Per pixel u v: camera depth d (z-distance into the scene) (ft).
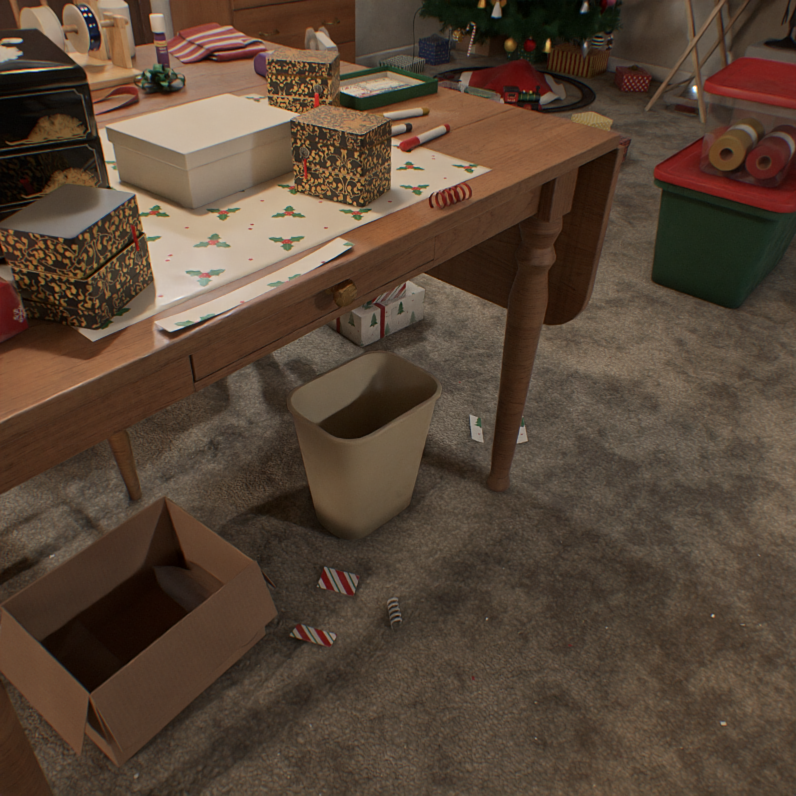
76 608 3.966
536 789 3.575
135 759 3.621
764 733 3.842
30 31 2.565
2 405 1.845
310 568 4.600
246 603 3.798
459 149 3.491
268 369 6.287
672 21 13.909
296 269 2.469
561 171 3.445
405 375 4.777
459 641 4.219
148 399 2.395
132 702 3.355
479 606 4.416
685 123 12.353
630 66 13.923
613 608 4.440
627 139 10.535
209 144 2.767
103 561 3.985
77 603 3.956
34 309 2.142
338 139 2.774
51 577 3.734
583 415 5.929
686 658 4.183
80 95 2.263
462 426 5.765
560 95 13.458
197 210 2.826
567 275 4.379
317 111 2.921
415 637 4.227
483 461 5.448
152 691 3.428
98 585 4.029
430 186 3.101
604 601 4.479
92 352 2.044
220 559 4.087
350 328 6.615
